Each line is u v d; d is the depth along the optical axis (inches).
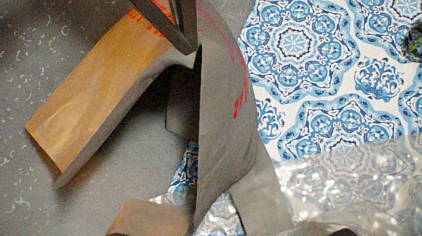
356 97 35.84
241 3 37.00
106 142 34.91
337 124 35.45
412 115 35.68
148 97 35.56
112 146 34.87
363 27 36.81
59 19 36.47
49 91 35.48
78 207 34.07
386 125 35.51
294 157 34.96
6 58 35.86
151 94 35.60
